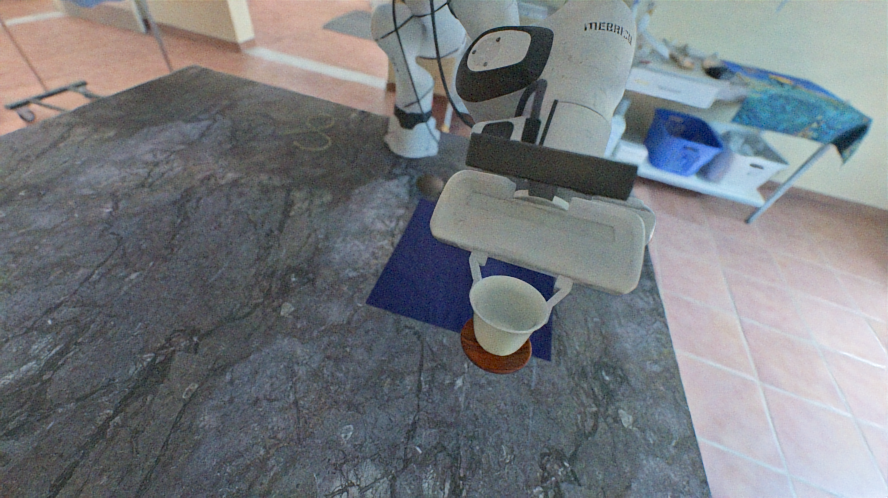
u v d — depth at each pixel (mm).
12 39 2033
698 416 1488
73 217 736
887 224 2993
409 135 1062
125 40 3304
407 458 515
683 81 2127
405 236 845
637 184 2829
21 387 505
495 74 339
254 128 1085
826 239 2672
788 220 2785
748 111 2124
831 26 2323
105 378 530
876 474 1426
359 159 1052
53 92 2274
